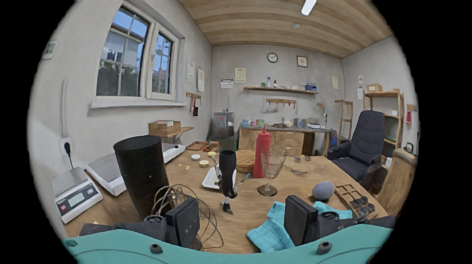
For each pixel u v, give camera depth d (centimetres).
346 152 112.0
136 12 48.9
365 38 49.3
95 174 26.7
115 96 58.5
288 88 192.2
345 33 75.6
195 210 8.1
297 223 5.2
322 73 181.2
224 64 222.0
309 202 26.0
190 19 118.1
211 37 182.9
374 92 71.2
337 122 190.5
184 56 125.2
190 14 112.6
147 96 87.9
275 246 14.4
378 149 59.0
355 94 138.6
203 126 207.2
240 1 89.2
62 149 17.1
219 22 137.3
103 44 36.2
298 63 189.9
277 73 204.6
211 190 36.3
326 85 183.9
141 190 16.5
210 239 18.5
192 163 56.2
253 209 27.5
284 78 203.5
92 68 31.3
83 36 15.9
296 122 191.3
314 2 51.5
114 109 52.4
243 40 192.0
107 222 14.4
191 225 6.9
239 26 146.8
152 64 86.5
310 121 178.0
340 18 53.9
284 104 212.8
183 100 136.3
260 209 27.2
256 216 24.9
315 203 23.0
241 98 228.0
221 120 188.6
